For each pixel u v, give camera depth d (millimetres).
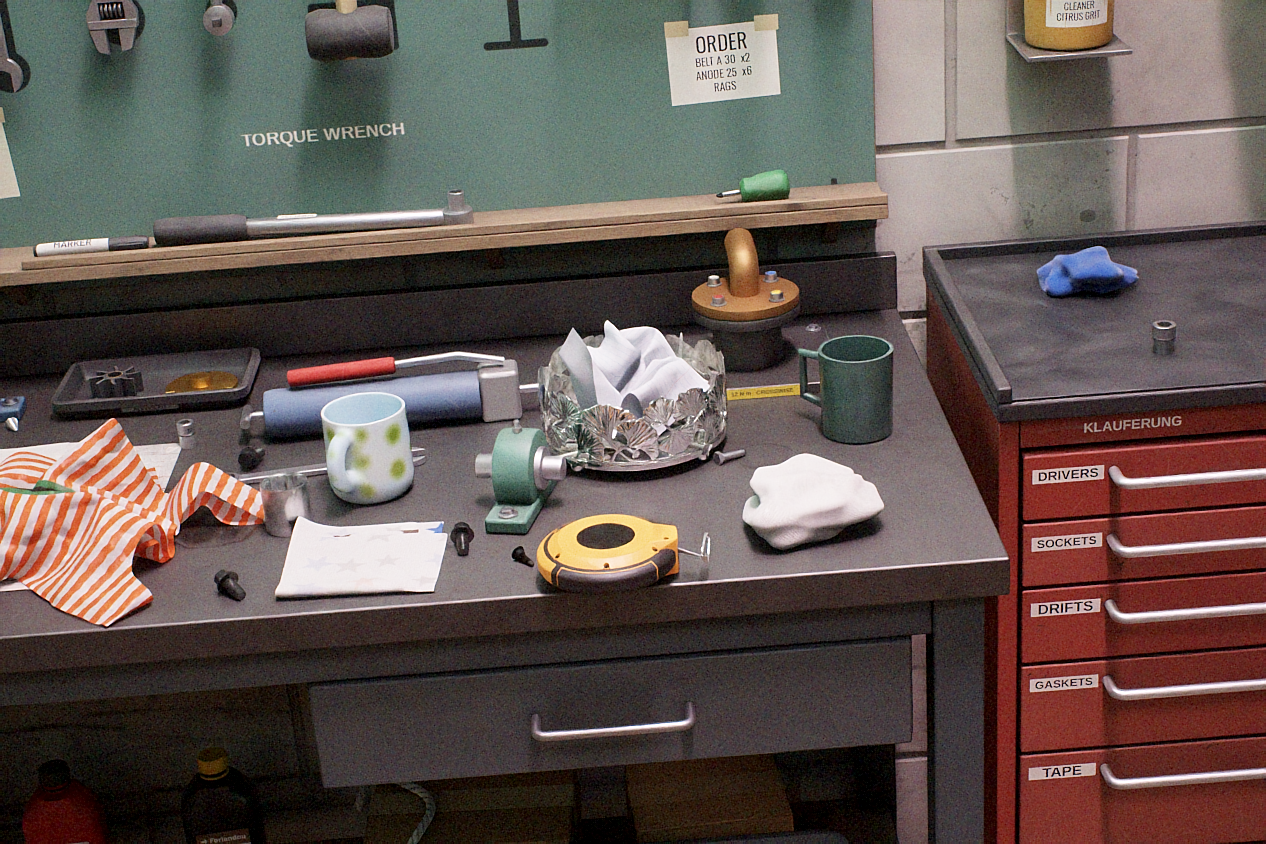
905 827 2912
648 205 2475
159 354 2506
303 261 2416
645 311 2538
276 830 2871
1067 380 2141
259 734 2807
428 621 1931
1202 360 2166
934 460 2137
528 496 2060
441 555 2008
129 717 2788
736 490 2103
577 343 2154
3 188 2462
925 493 2067
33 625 1937
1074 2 2321
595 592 1880
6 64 2375
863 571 1928
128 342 2527
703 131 2469
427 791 2609
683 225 2416
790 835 2487
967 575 1934
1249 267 2413
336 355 2532
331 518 2107
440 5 2395
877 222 2546
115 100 2425
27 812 2584
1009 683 2251
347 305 2519
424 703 1989
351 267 2521
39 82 2413
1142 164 2529
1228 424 2135
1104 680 2241
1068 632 2221
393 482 2121
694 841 2489
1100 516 2173
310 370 2279
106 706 2780
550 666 1985
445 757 2015
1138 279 2401
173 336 2526
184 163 2459
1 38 2363
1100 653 2234
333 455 2071
